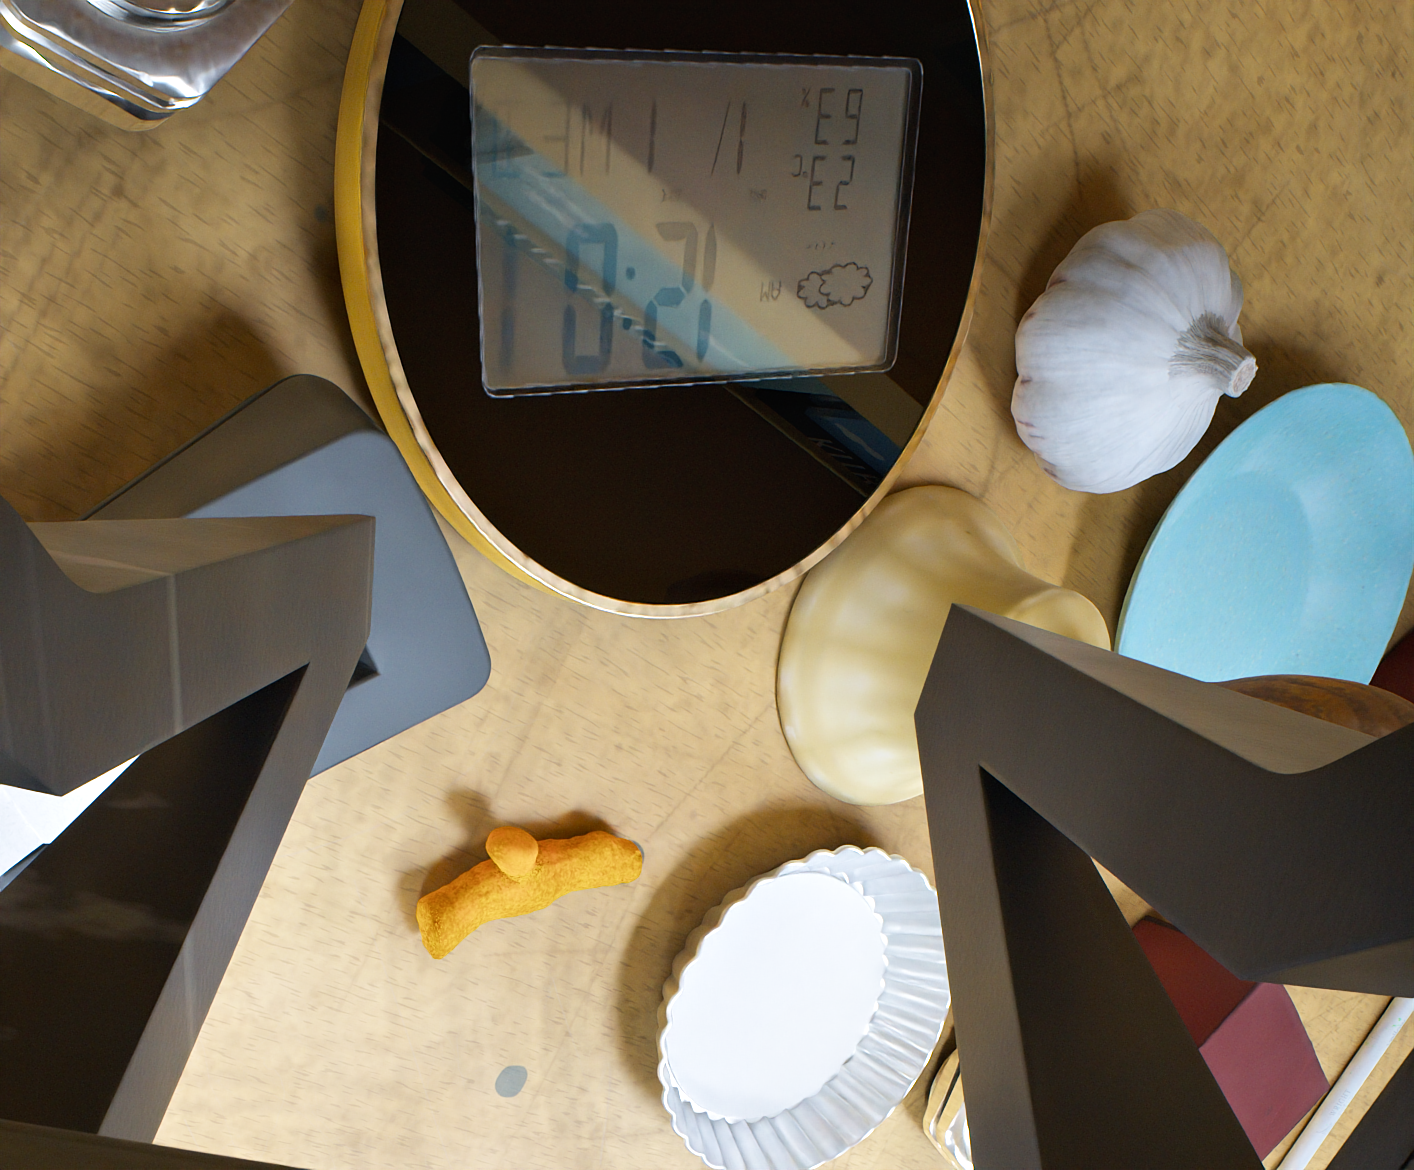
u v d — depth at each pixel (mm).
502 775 338
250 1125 354
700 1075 410
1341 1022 542
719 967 394
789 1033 417
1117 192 336
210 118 252
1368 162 363
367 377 275
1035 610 317
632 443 291
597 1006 383
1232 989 428
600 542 298
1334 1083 560
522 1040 378
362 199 249
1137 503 382
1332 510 405
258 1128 355
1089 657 97
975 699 108
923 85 282
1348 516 406
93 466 270
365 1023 354
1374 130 359
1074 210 333
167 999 94
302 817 322
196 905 96
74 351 260
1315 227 365
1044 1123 91
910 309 303
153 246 258
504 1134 390
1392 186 369
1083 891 102
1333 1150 583
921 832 404
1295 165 354
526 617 322
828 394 305
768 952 399
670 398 290
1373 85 353
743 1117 425
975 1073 101
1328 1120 557
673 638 341
